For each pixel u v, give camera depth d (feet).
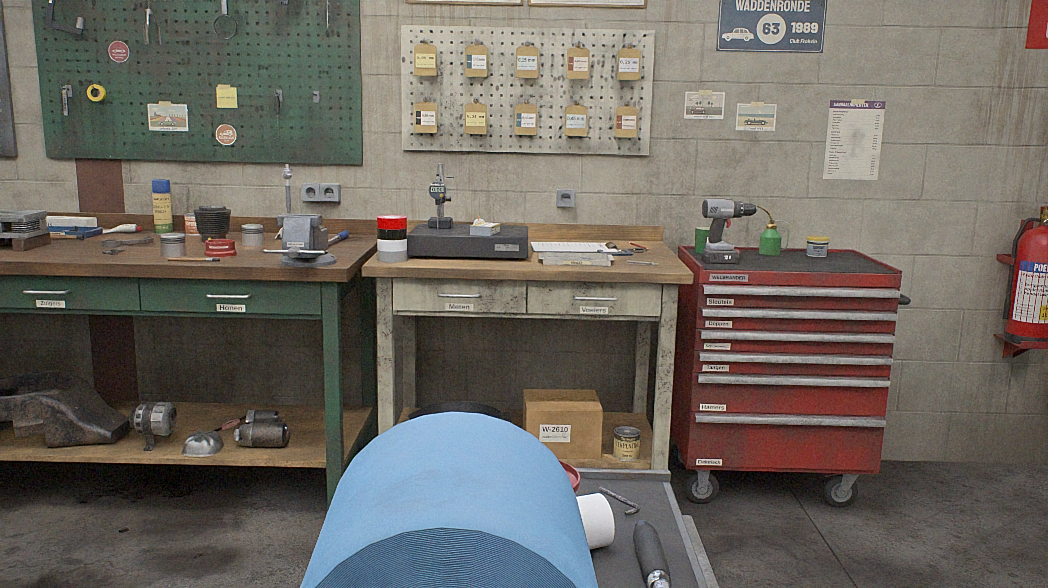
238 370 12.065
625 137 11.289
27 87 11.309
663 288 9.440
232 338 11.972
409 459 2.488
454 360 12.001
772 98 11.231
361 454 2.796
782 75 11.171
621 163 11.423
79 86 11.235
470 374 12.040
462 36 11.053
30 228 9.831
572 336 11.912
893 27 11.036
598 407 10.078
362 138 11.389
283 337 11.961
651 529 3.597
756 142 11.348
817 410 10.270
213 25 10.910
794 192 11.476
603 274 9.297
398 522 2.105
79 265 9.174
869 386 10.087
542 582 2.122
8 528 9.794
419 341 11.951
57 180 11.552
